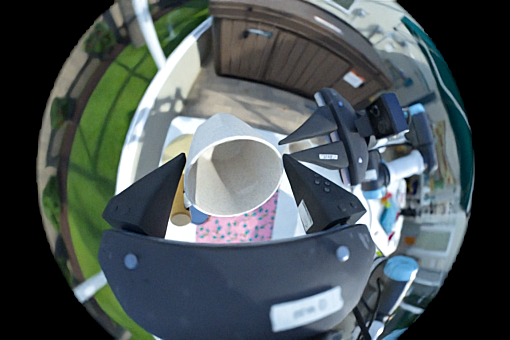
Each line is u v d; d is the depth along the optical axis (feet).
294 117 4.463
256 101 4.260
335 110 0.442
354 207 0.195
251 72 3.798
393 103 0.217
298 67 3.231
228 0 1.160
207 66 4.103
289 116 4.427
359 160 0.425
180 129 1.364
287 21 1.684
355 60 2.123
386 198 1.747
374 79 2.373
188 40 2.409
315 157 0.448
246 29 2.077
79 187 2.219
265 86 4.421
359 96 3.502
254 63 3.375
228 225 1.344
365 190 0.775
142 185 0.194
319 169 1.637
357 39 1.953
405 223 5.503
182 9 4.435
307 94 4.395
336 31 1.625
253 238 1.374
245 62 3.362
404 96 6.926
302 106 4.613
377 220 1.826
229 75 4.036
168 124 3.251
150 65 3.584
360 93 3.339
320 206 0.208
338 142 0.442
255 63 3.371
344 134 0.441
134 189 0.180
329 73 3.082
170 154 0.900
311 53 2.565
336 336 1.209
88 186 2.452
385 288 0.260
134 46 3.255
